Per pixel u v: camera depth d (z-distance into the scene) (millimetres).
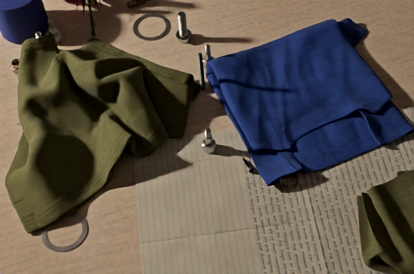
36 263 821
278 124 913
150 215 850
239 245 820
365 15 1034
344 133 905
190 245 823
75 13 1066
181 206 855
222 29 1032
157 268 808
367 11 1039
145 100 903
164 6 1066
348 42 987
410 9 1036
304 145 897
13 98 972
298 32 1002
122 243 831
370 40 1004
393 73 966
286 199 854
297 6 1052
